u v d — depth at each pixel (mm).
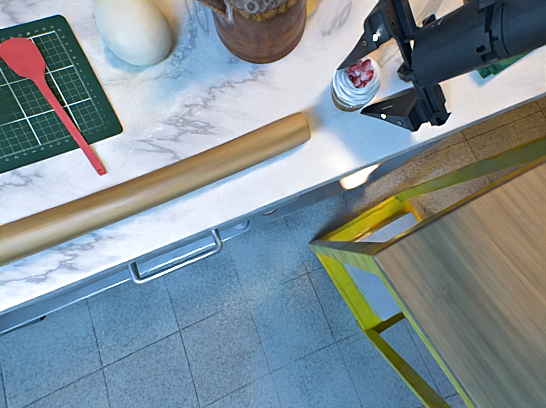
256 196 401
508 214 355
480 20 255
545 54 423
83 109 417
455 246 350
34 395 1197
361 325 1082
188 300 1232
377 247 383
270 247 1259
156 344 1211
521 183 359
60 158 410
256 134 369
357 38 432
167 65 429
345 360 1194
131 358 1206
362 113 405
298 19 392
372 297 986
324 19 437
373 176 1093
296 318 1217
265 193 401
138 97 423
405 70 319
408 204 1144
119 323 1225
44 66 422
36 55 423
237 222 542
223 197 401
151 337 1215
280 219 1277
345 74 372
